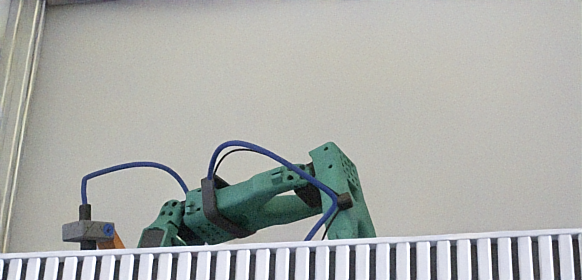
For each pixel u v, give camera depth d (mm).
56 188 1811
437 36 1856
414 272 880
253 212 1312
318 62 1861
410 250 889
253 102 1840
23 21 1935
